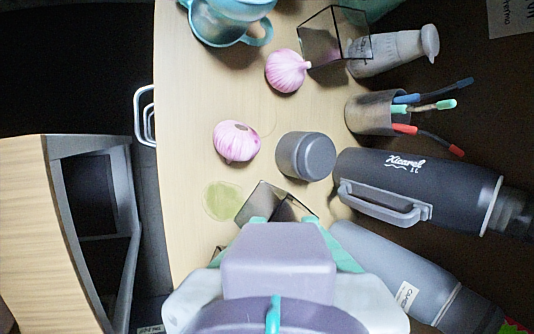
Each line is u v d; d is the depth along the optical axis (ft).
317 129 1.038
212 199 0.939
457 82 0.581
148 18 2.705
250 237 0.215
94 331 0.967
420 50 0.628
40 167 0.669
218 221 0.986
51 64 2.380
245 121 0.886
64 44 2.358
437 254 0.835
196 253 0.995
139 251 3.889
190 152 0.842
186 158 0.843
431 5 0.623
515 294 0.446
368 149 0.987
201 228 0.964
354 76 1.015
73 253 0.877
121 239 3.685
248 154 0.734
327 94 0.997
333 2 0.840
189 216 0.925
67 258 0.810
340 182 1.071
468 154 0.661
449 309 0.552
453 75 0.650
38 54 2.239
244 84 0.832
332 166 0.853
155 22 0.630
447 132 0.744
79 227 2.598
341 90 1.024
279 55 0.732
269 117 0.920
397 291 0.769
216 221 0.982
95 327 0.962
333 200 1.243
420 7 0.679
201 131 0.832
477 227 0.470
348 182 1.030
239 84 0.825
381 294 0.174
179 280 1.008
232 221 1.014
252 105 0.874
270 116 0.920
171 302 0.210
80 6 2.235
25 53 2.142
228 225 1.012
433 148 0.830
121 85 2.927
